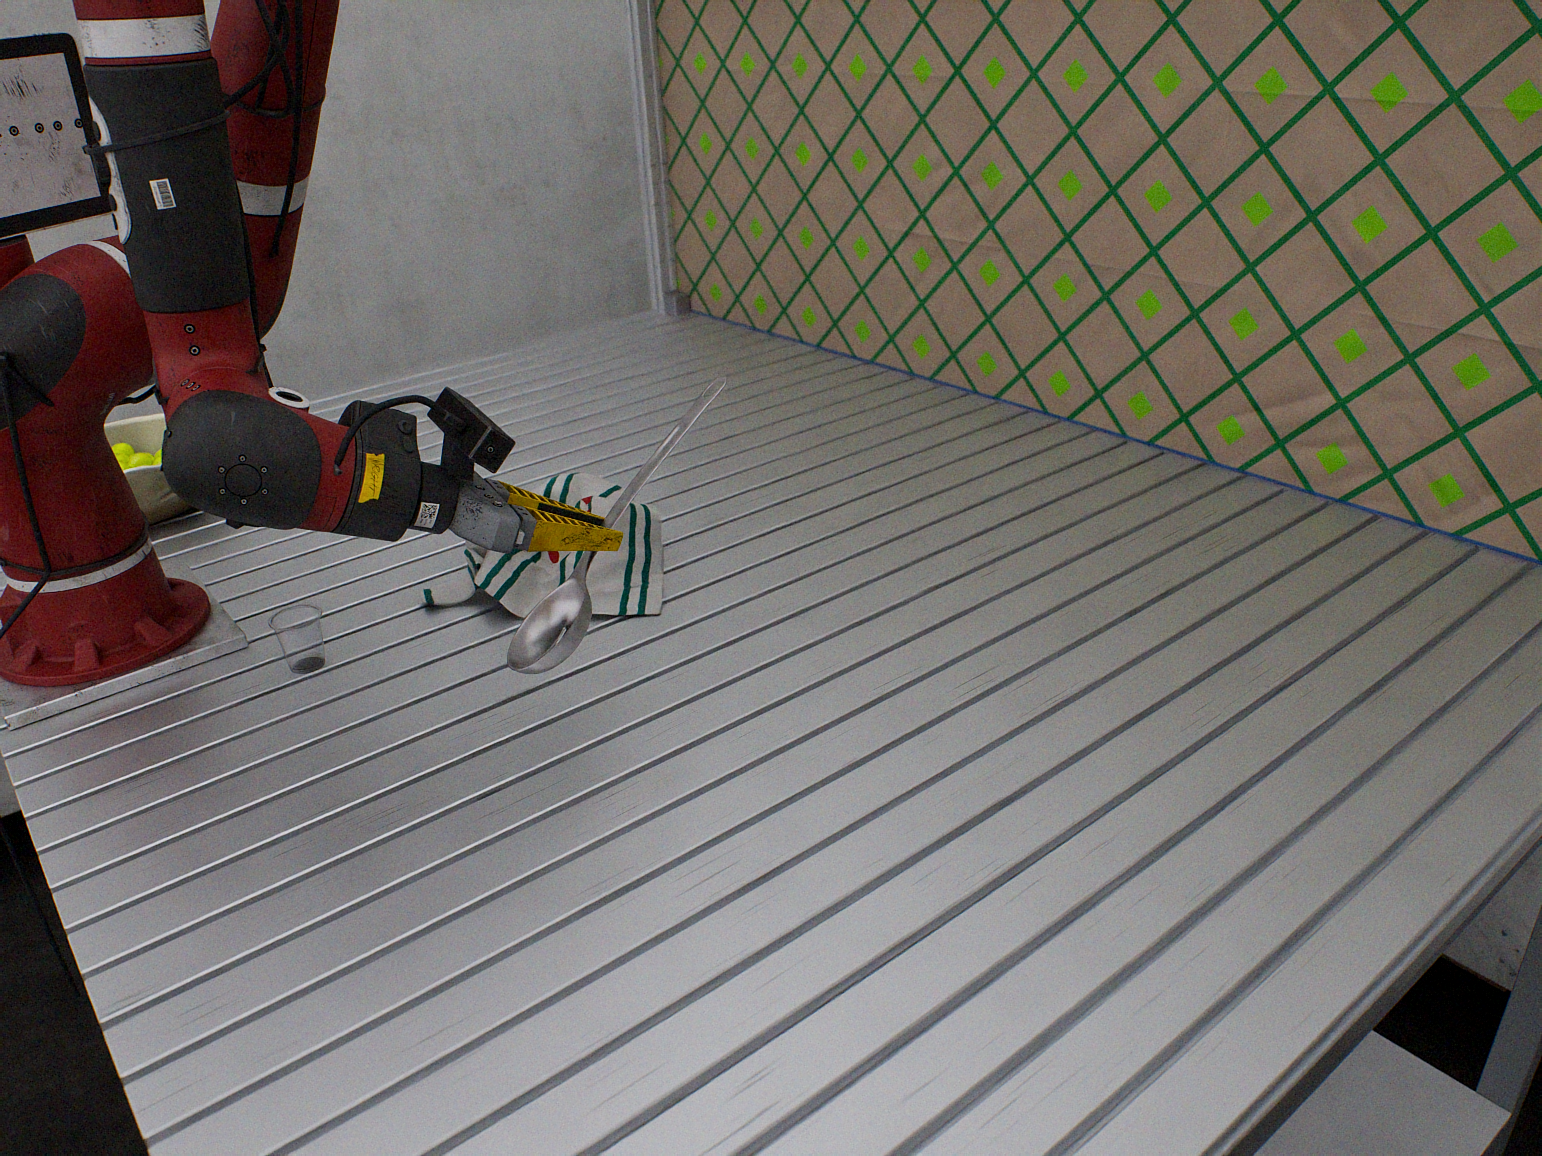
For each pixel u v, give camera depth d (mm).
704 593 1235
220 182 881
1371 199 1213
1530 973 1286
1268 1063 675
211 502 843
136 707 1090
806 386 1826
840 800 917
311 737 1031
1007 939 776
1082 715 1002
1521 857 860
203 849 899
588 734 1015
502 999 752
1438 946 785
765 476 1510
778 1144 647
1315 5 1190
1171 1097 659
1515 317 1139
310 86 1009
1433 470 1254
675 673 1096
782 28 1819
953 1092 672
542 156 2357
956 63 1580
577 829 902
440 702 1072
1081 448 1542
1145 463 1486
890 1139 646
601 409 1779
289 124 1020
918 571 1254
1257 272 1341
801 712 1028
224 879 867
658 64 2090
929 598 1200
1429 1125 1351
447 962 783
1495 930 1593
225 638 1168
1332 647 1079
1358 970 732
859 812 903
